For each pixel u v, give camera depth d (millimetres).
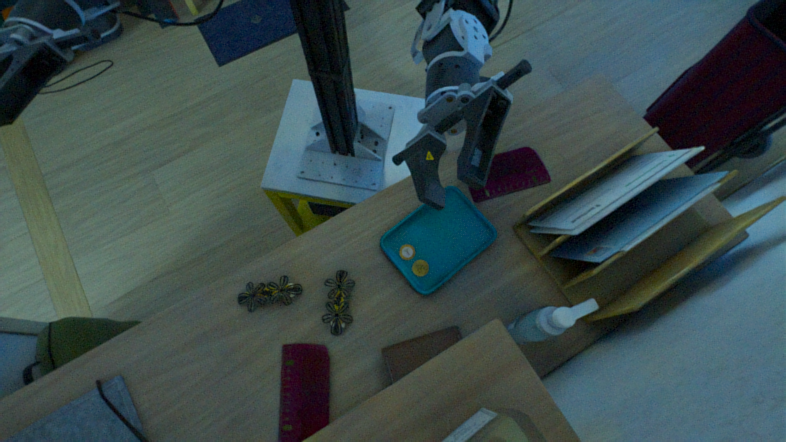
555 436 254
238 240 1472
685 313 473
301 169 1027
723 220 645
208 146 1593
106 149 1590
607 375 431
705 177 569
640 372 384
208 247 1464
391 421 257
